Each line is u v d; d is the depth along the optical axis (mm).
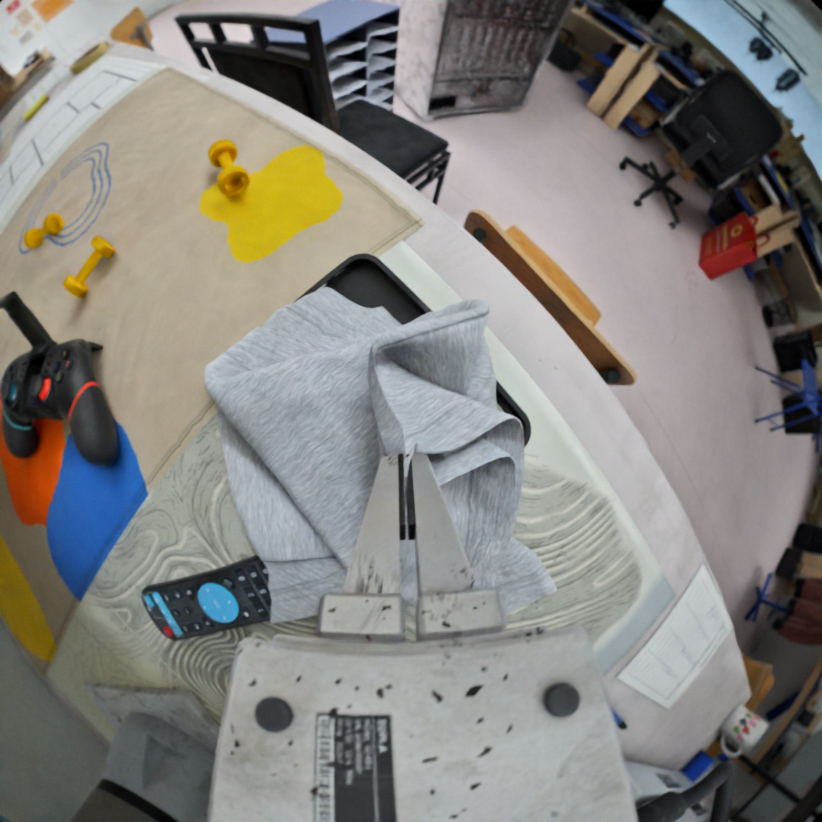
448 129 1230
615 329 1251
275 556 143
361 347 161
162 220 169
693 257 1361
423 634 55
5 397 102
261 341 156
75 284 141
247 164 176
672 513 197
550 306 409
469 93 1060
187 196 171
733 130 520
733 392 1345
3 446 141
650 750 191
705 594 199
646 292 1287
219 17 164
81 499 153
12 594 128
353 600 61
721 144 619
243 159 176
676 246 1346
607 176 1318
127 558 157
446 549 76
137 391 163
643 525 193
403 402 144
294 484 148
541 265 743
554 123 1309
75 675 134
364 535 80
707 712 205
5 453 141
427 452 114
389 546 77
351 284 176
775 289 1419
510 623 180
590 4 598
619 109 1191
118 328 163
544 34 690
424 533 81
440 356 146
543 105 1316
